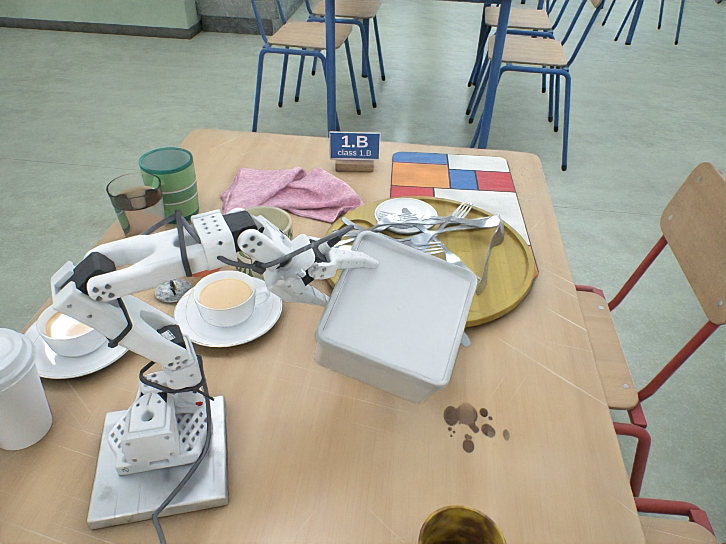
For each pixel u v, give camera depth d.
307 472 0.625
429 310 0.635
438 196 1.098
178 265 0.507
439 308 0.638
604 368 1.107
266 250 0.541
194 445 0.608
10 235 2.057
